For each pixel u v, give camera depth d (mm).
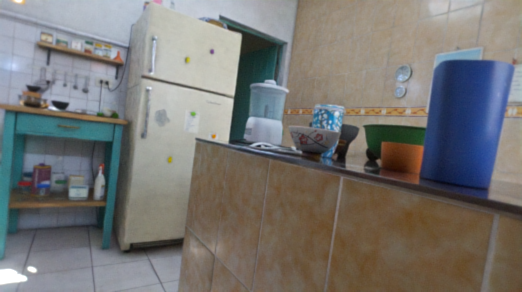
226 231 737
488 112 391
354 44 2486
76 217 2205
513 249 266
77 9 2062
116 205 2161
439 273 316
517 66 1537
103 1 2147
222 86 2023
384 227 375
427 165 439
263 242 598
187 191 1965
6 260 1598
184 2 2488
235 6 2770
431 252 325
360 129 2363
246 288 638
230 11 2746
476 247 290
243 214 674
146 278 1610
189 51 1858
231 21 2815
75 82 2088
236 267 681
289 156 565
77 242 1938
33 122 1603
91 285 1474
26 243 1826
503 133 1575
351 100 2464
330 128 735
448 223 313
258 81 3519
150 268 1725
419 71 1992
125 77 2286
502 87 391
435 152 424
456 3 1829
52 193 1915
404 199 356
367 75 2348
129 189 1765
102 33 2167
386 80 2200
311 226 486
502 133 1580
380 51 2265
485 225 285
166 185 1876
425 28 1982
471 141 397
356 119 2404
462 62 398
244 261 654
